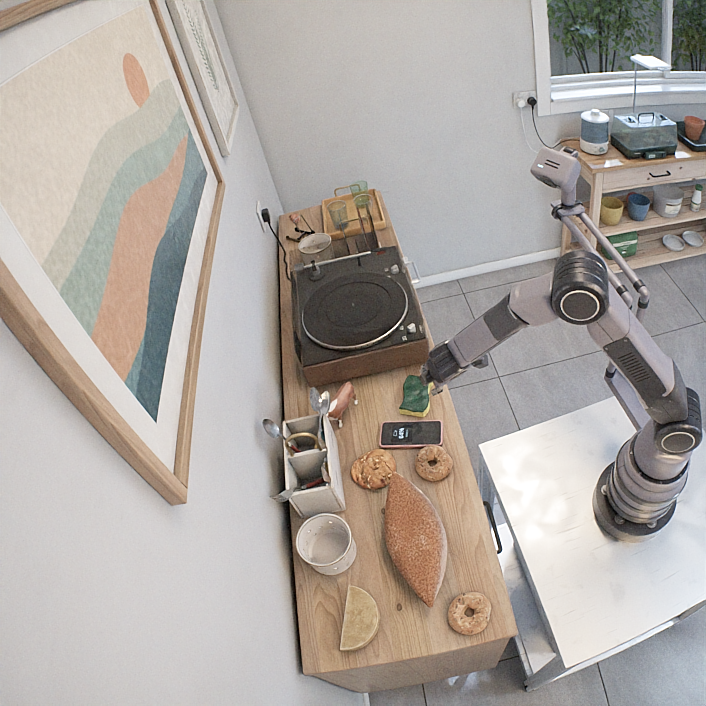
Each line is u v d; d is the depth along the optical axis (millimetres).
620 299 664
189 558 614
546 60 1878
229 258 1188
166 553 558
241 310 1199
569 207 1006
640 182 2019
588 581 933
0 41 353
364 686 1184
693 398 750
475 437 2072
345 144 2129
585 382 2123
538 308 683
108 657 377
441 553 936
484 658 1089
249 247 1436
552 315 683
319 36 1757
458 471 1117
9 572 298
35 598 316
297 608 975
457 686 1422
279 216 2034
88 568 400
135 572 478
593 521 1021
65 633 334
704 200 2268
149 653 445
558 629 882
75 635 346
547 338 2339
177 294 774
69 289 465
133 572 474
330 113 2013
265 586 872
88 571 399
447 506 1065
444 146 2182
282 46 1769
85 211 520
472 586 932
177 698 459
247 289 1306
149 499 557
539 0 1671
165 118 852
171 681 463
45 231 433
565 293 632
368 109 2018
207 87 1227
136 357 591
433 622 899
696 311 2229
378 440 1220
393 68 1891
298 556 1056
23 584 309
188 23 1119
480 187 2359
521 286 712
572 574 954
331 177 2241
